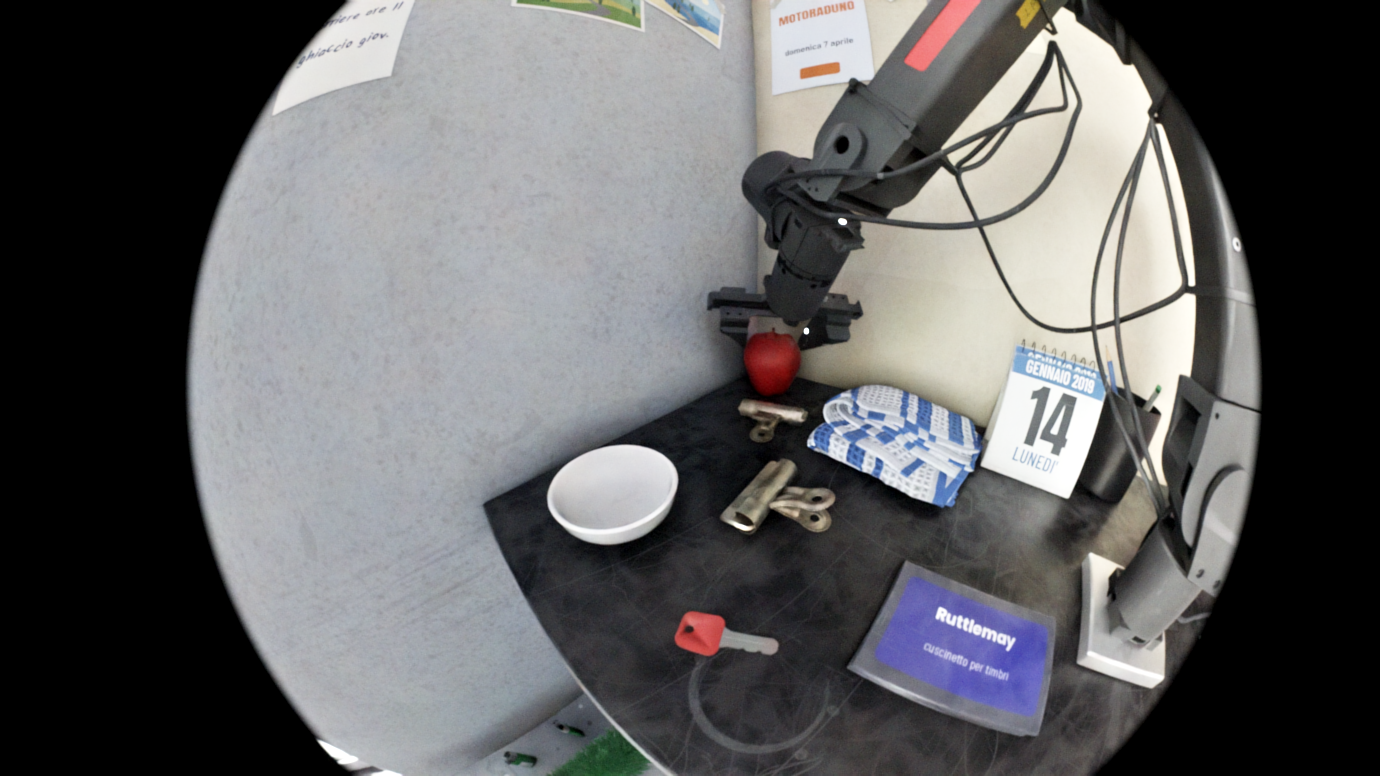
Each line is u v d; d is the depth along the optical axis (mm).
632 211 254
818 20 213
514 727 211
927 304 300
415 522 151
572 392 257
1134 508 103
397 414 137
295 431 66
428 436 159
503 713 201
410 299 132
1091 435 141
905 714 68
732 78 283
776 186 198
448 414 171
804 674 98
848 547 168
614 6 136
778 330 446
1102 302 152
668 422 325
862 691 85
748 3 239
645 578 152
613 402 296
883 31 180
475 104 113
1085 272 159
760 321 462
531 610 122
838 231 205
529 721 236
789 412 308
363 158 67
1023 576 113
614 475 222
